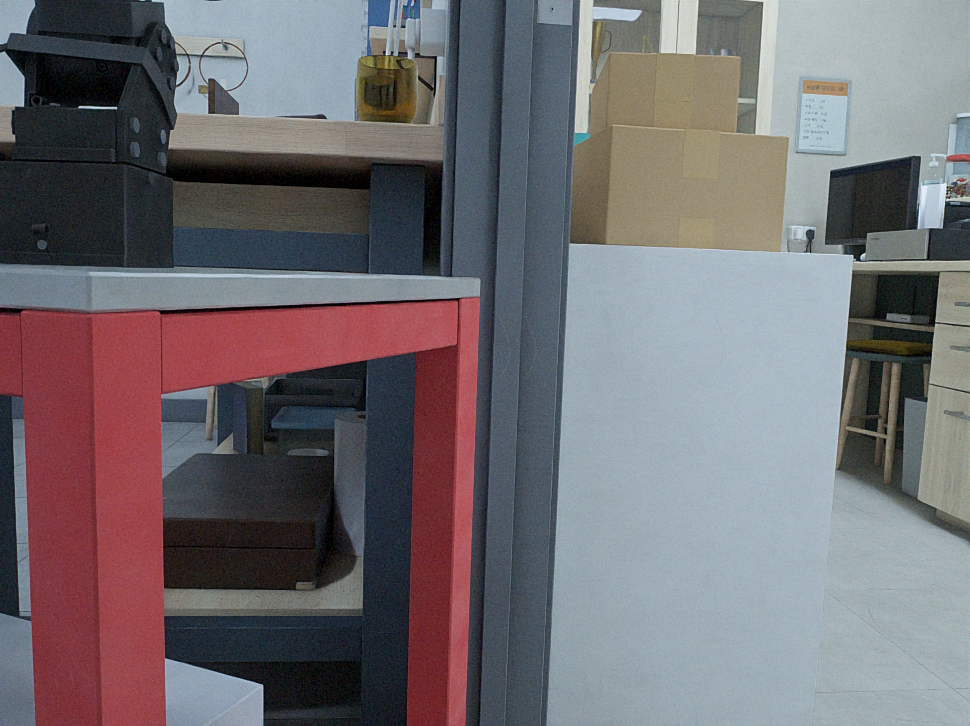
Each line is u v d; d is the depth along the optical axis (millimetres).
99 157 536
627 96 1077
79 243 538
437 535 679
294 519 1251
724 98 1074
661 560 1090
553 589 993
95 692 340
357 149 1020
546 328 937
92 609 336
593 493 1070
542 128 911
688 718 1121
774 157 1072
